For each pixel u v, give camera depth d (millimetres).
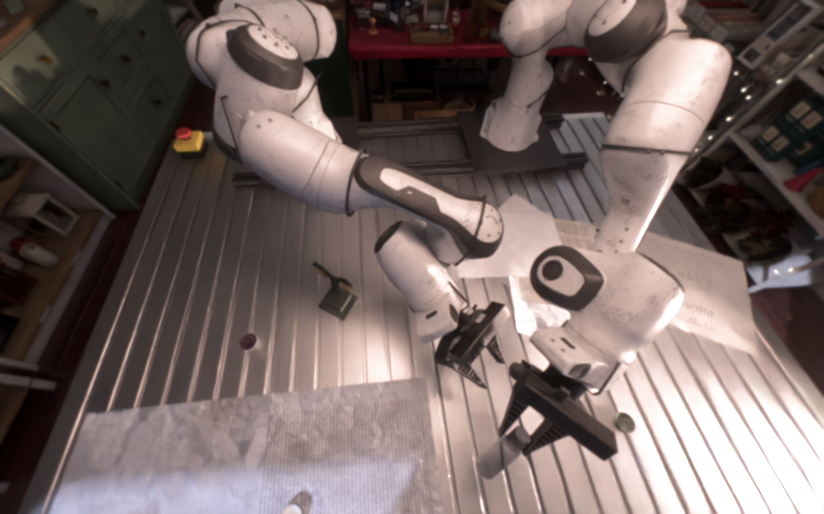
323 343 715
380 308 761
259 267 819
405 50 1452
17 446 1233
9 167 1364
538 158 979
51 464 589
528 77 809
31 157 1406
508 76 2655
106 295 1567
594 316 411
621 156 447
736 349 725
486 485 584
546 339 408
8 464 1202
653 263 385
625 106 450
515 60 792
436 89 2275
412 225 540
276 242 855
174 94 2206
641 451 617
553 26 701
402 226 510
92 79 1585
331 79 1597
